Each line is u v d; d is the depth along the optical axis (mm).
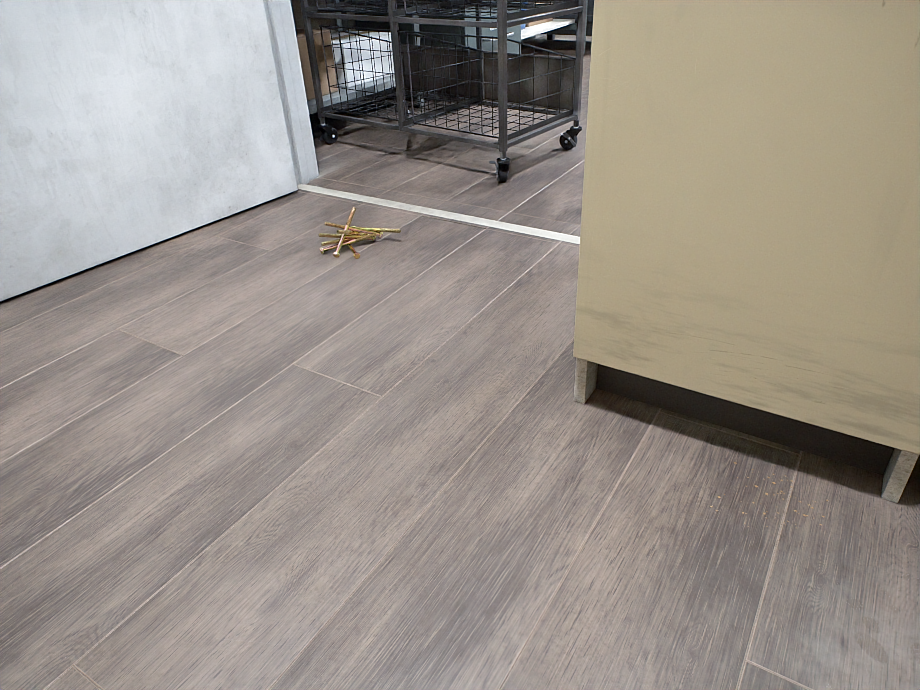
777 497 815
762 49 629
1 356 1173
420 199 1770
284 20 1717
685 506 808
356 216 1682
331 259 1466
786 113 644
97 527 818
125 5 1356
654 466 870
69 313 1300
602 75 721
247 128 1666
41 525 825
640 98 711
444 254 1464
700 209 735
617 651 652
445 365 1091
